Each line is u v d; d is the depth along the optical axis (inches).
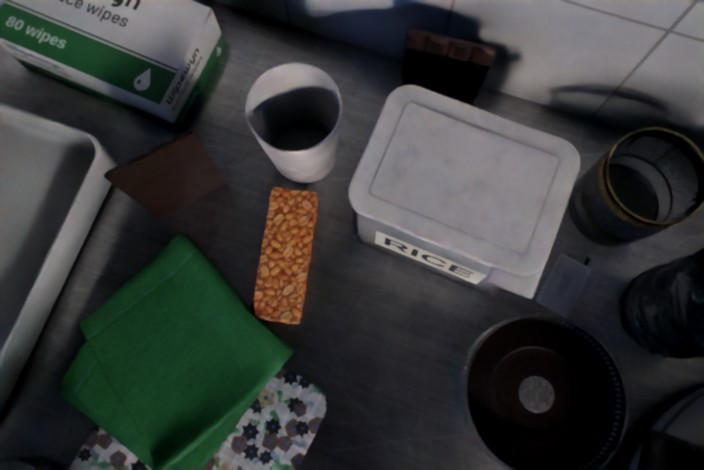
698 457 15.12
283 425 20.16
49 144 22.55
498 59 20.90
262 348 20.02
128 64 20.82
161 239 21.80
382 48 22.84
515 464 19.56
